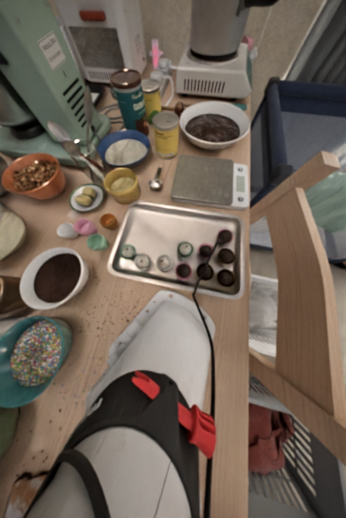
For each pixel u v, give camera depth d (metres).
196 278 0.254
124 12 0.374
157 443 0.083
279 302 0.222
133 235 0.288
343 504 0.450
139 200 0.323
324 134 0.676
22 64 0.218
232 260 0.247
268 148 0.487
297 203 0.212
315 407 0.134
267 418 0.614
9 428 0.163
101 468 0.066
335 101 0.566
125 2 0.370
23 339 0.196
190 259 0.267
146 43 0.597
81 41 0.423
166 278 0.253
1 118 0.300
